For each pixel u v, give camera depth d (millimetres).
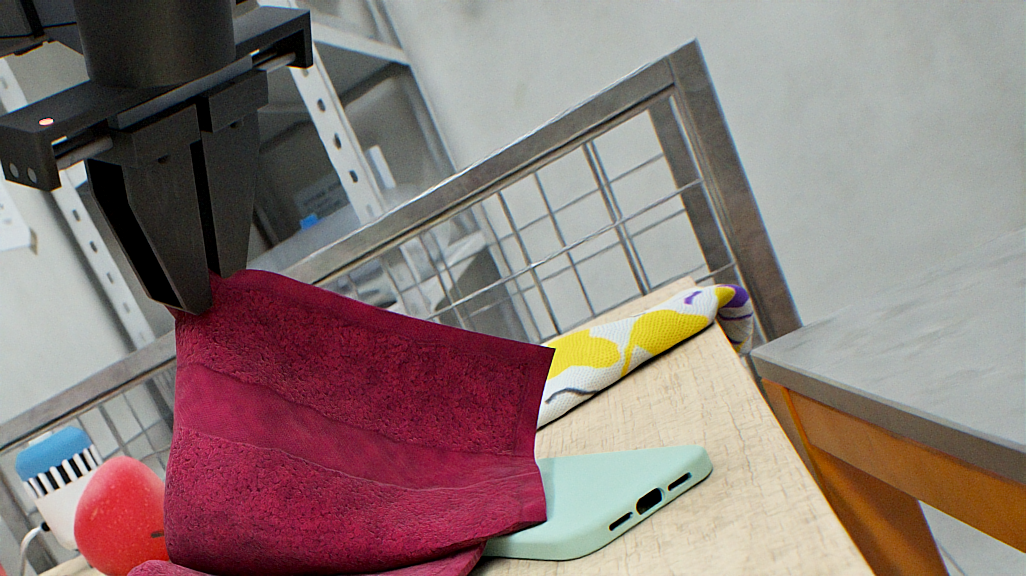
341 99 2400
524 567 426
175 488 469
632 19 2237
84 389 1079
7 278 1464
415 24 2340
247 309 470
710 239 1363
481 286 2500
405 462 478
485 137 2383
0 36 442
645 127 2298
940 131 2180
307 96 1483
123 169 410
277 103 2032
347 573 465
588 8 2249
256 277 466
